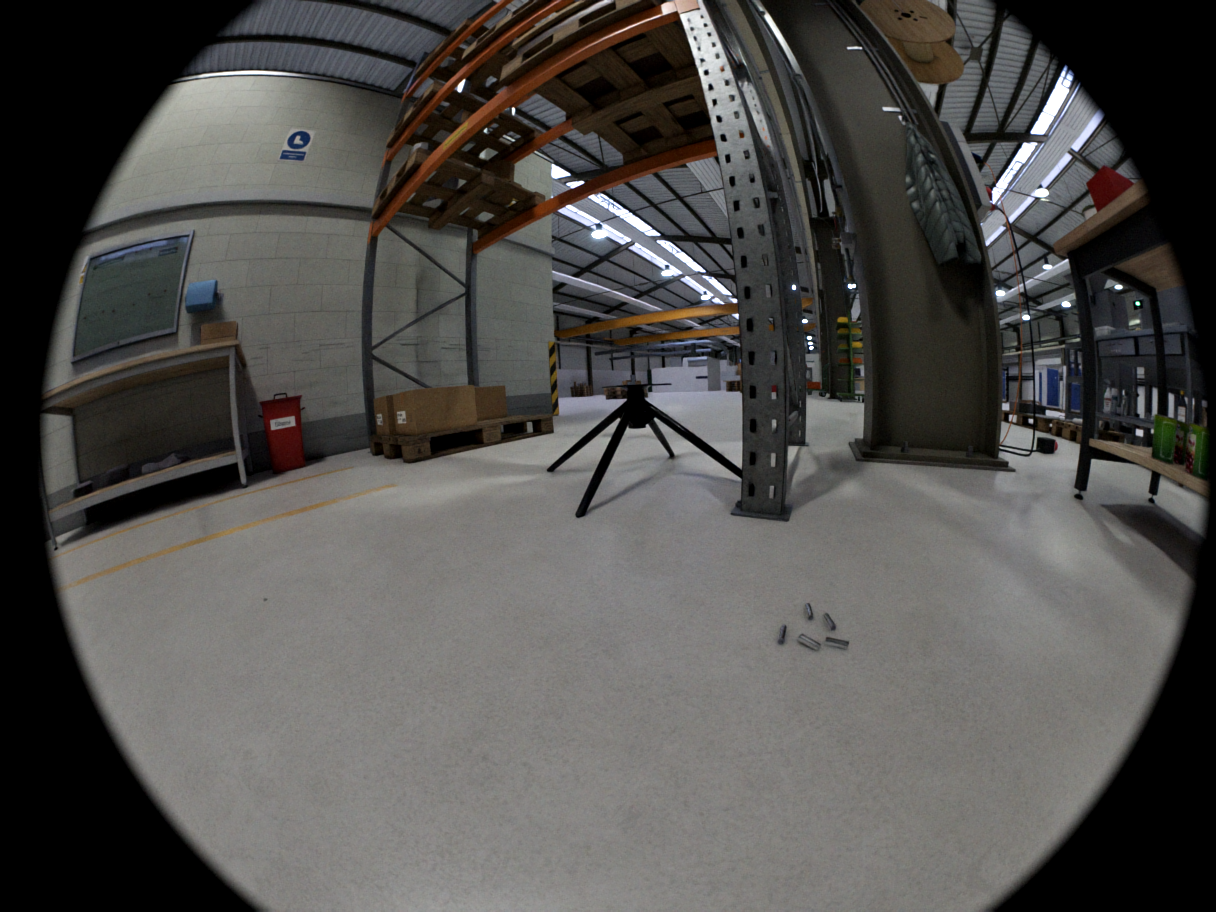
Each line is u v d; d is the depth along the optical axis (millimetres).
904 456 1101
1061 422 1302
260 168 942
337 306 2079
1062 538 305
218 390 1257
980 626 247
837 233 6401
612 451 951
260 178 997
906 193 923
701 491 975
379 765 166
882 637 307
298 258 1639
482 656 348
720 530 698
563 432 2611
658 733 245
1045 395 7495
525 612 446
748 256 653
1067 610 159
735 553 591
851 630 337
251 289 1343
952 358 1024
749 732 231
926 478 881
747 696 276
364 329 1994
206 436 1192
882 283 1140
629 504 901
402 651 333
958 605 305
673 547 638
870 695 231
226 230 935
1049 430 1692
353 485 1200
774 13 734
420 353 2884
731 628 390
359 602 421
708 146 1458
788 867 91
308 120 1075
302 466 1720
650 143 1628
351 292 2163
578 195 1993
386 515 842
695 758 212
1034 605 216
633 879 103
